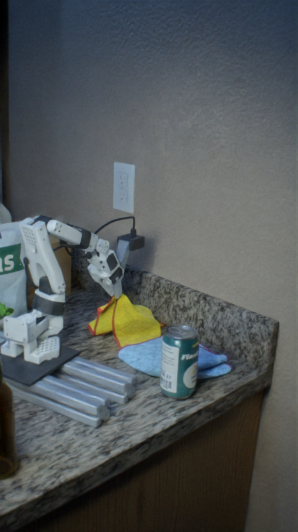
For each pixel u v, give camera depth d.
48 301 1.059
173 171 1.242
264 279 1.120
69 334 1.248
